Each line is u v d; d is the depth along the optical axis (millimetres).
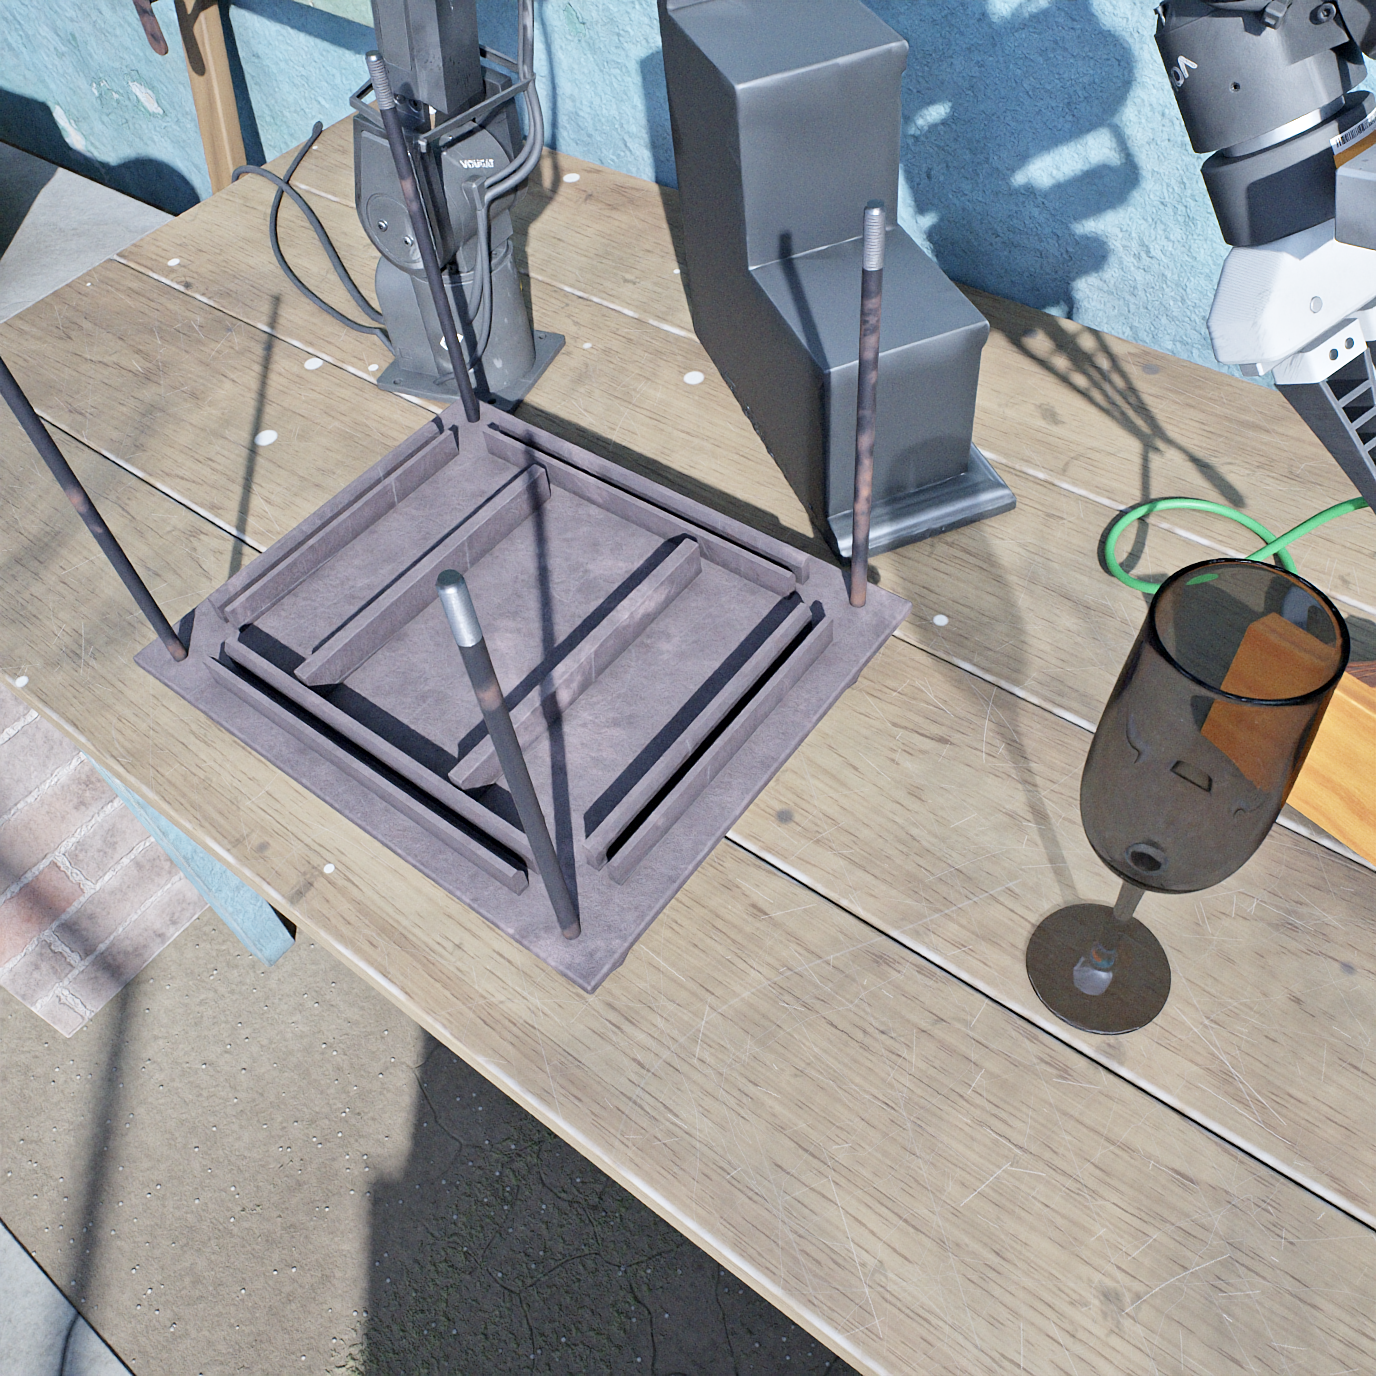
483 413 674
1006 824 532
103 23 1275
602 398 741
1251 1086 452
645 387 745
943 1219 432
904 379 579
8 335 842
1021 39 675
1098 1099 454
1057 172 717
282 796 572
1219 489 651
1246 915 495
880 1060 470
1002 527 646
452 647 567
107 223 963
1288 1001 471
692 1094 468
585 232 862
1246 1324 402
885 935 504
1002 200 754
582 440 718
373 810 512
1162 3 400
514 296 714
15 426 774
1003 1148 446
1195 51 391
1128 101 661
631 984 499
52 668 636
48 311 857
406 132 594
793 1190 442
